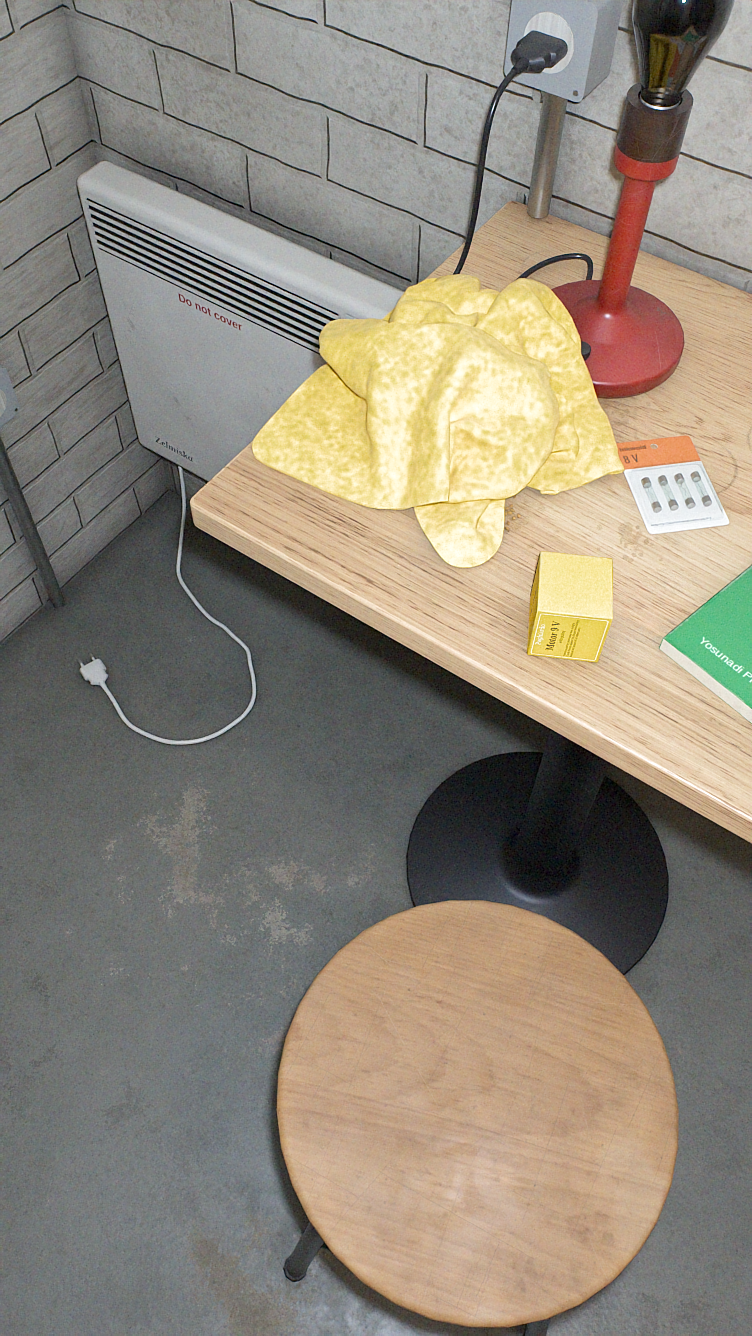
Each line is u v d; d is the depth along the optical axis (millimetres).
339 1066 807
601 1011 831
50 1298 1110
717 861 1390
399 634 700
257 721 1505
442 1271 732
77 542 1609
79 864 1382
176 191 1166
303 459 768
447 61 902
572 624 642
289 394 1225
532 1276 730
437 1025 823
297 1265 1060
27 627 1594
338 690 1535
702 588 707
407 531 733
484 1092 795
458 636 684
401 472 745
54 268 1295
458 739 1490
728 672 655
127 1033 1262
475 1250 739
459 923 871
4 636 1572
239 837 1405
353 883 1370
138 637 1585
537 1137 778
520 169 934
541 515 742
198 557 1672
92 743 1483
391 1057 810
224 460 1415
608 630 643
